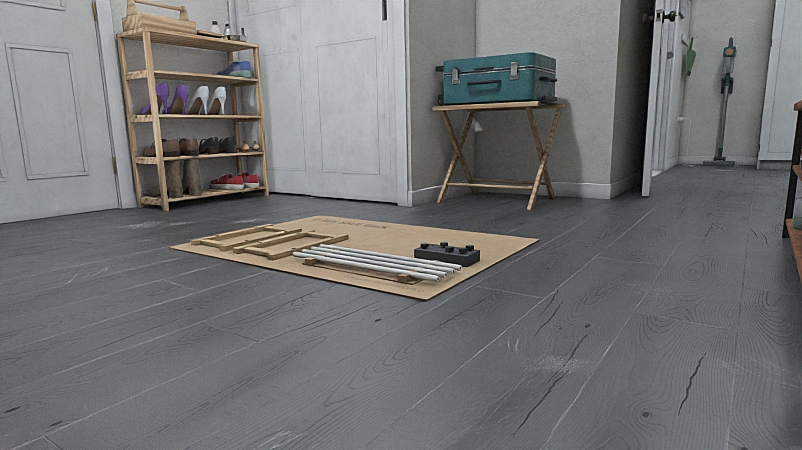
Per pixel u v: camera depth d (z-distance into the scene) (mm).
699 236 1823
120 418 729
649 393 768
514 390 784
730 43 4560
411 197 2648
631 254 1590
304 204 2816
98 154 2665
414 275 1318
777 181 3449
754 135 4727
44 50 2418
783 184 3278
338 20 2742
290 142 3158
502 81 2481
